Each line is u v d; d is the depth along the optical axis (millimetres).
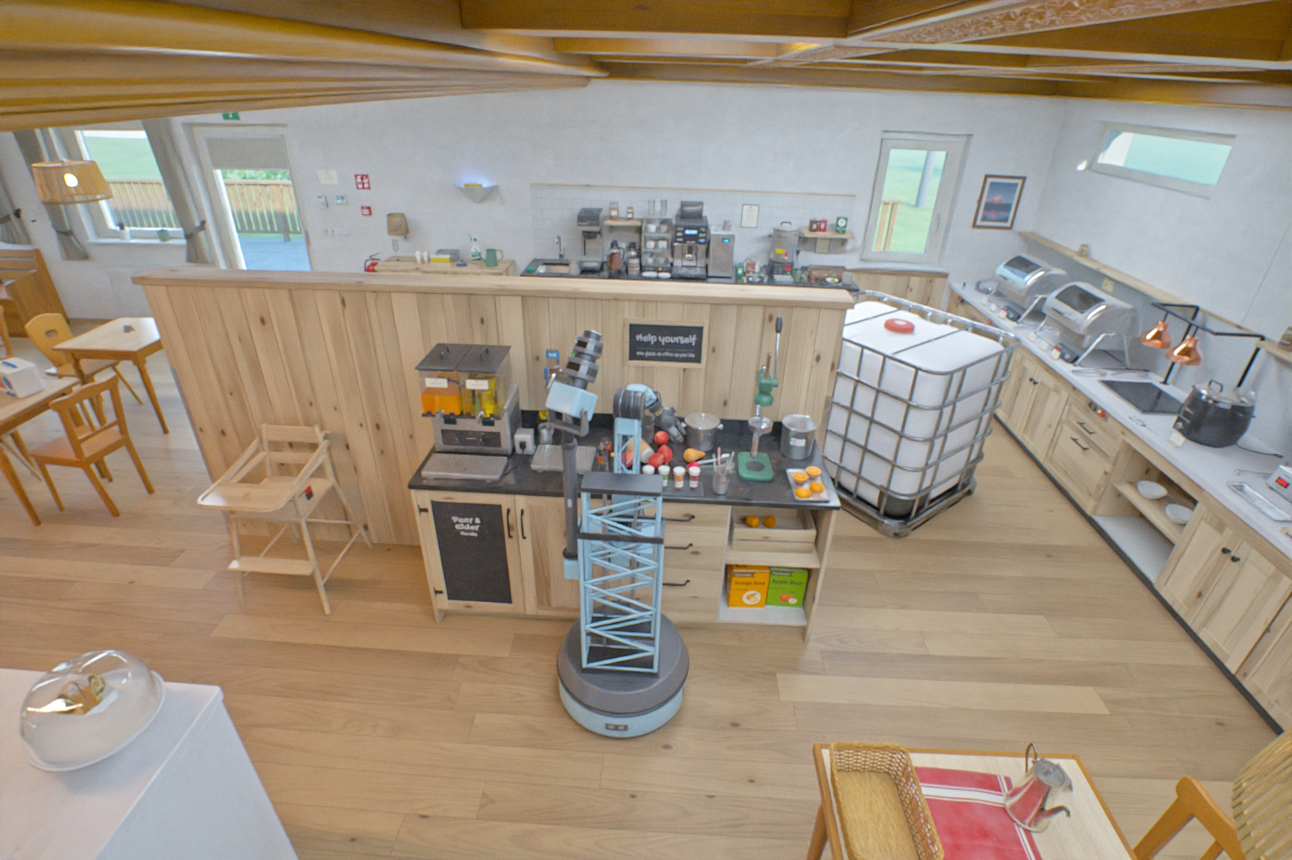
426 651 3169
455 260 6371
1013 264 5647
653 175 6063
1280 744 765
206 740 1694
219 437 3568
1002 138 5740
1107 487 4016
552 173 6098
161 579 3548
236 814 1828
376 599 3472
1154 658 3221
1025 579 3739
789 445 3146
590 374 2203
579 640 2879
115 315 7040
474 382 2820
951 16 1172
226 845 1786
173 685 1746
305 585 3548
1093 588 3679
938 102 5628
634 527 2480
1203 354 4018
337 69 1462
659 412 2876
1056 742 2792
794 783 2612
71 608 3330
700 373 3231
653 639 2633
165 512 4089
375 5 1339
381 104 5863
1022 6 950
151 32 707
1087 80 4552
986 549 3979
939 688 3044
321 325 3207
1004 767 1901
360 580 3598
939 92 5588
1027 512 4338
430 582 3202
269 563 3253
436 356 2914
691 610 3204
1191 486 3323
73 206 6454
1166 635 3362
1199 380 4043
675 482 2881
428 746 2715
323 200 6295
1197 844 2403
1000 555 3929
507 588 3199
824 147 5864
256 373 3355
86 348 4582
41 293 6738
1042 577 3757
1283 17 1749
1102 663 3189
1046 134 5701
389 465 3601
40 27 581
